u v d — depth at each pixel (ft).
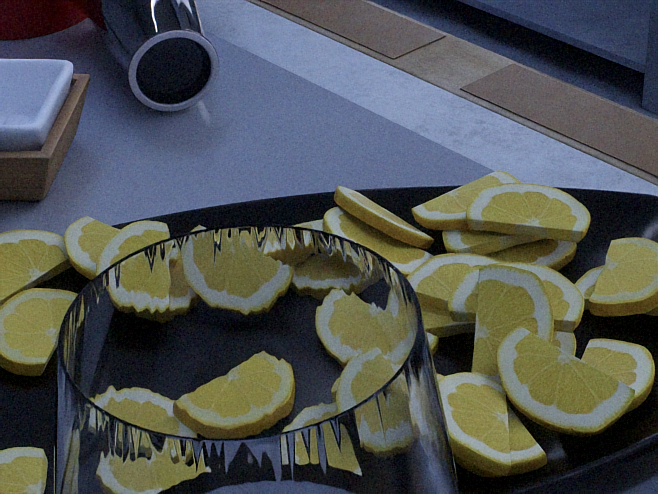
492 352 2.011
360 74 2.980
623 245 2.241
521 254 2.278
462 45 3.071
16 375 2.122
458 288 2.108
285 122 2.812
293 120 2.817
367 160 2.673
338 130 2.775
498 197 2.310
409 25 3.159
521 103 2.832
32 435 2.007
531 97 2.852
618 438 1.911
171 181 2.640
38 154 2.503
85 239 2.304
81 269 2.253
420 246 2.293
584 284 2.208
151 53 2.787
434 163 2.653
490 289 2.059
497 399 1.938
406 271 2.221
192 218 2.414
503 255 2.280
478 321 2.038
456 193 2.387
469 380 1.950
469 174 2.615
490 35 9.952
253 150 2.724
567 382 1.940
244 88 2.942
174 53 2.804
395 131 2.762
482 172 2.619
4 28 3.168
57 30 3.209
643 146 2.670
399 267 2.225
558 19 9.426
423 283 2.177
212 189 2.610
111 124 2.836
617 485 1.919
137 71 2.785
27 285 2.254
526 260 2.264
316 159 2.685
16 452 1.882
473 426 1.854
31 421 2.032
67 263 2.309
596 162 2.638
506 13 9.567
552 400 1.926
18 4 3.140
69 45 3.152
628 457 1.864
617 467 1.948
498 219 2.266
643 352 2.049
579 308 2.047
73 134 2.749
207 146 2.745
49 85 2.714
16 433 2.011
